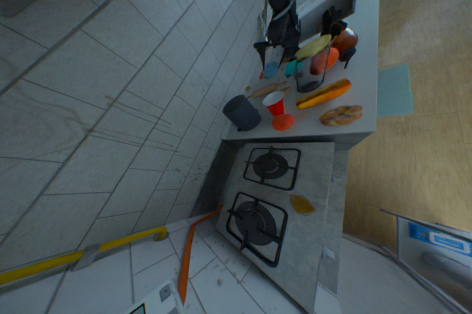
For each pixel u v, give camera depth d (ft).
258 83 2.026
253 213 1.107
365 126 0.833
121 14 0.806
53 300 0.554
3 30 0.524
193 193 1.597
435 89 2.351
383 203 2.152
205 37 1.371
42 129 0.636
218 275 0.858
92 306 0.562
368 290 1.040
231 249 1.161
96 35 0.734
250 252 1.047
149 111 1.029
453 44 2.464
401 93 2.642
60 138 0.686
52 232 0.714
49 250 0.716
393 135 2.447
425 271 1.447
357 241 2.032
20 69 0.566
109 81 0.809
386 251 1.816
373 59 0.996
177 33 1.116
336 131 0.938
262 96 1.808
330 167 0.942
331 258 0.802
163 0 0.987
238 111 1.257
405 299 1.028
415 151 2.175
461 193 1.738
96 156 0.814
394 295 1.046
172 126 1.217
